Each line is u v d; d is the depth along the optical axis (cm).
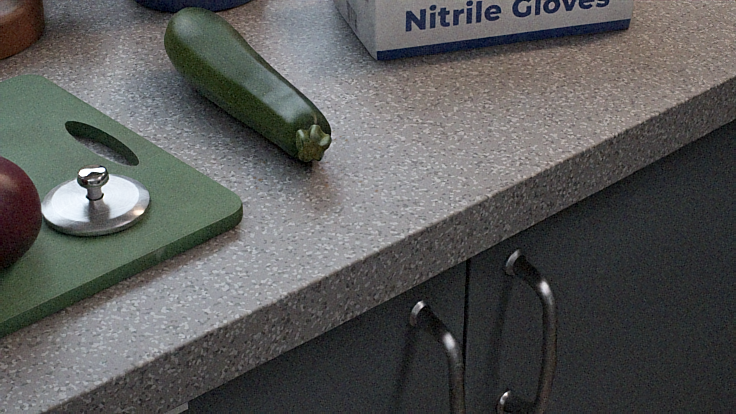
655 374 125.0
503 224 93.7
